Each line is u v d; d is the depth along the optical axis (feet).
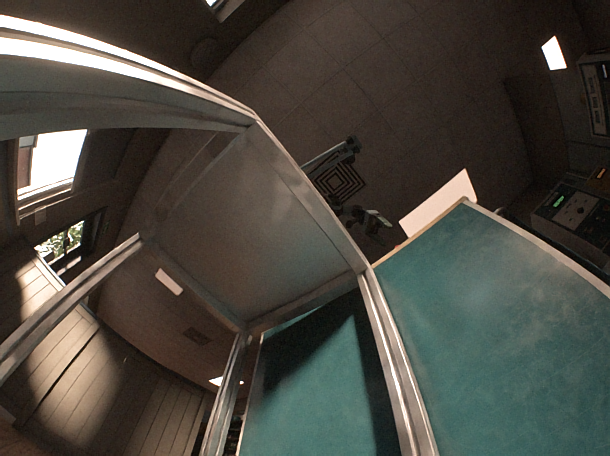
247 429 1.239
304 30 4.831
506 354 0.548
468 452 0.378
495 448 0.315
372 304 1.236
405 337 1.054
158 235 1.672
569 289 0.436
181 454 2.946
